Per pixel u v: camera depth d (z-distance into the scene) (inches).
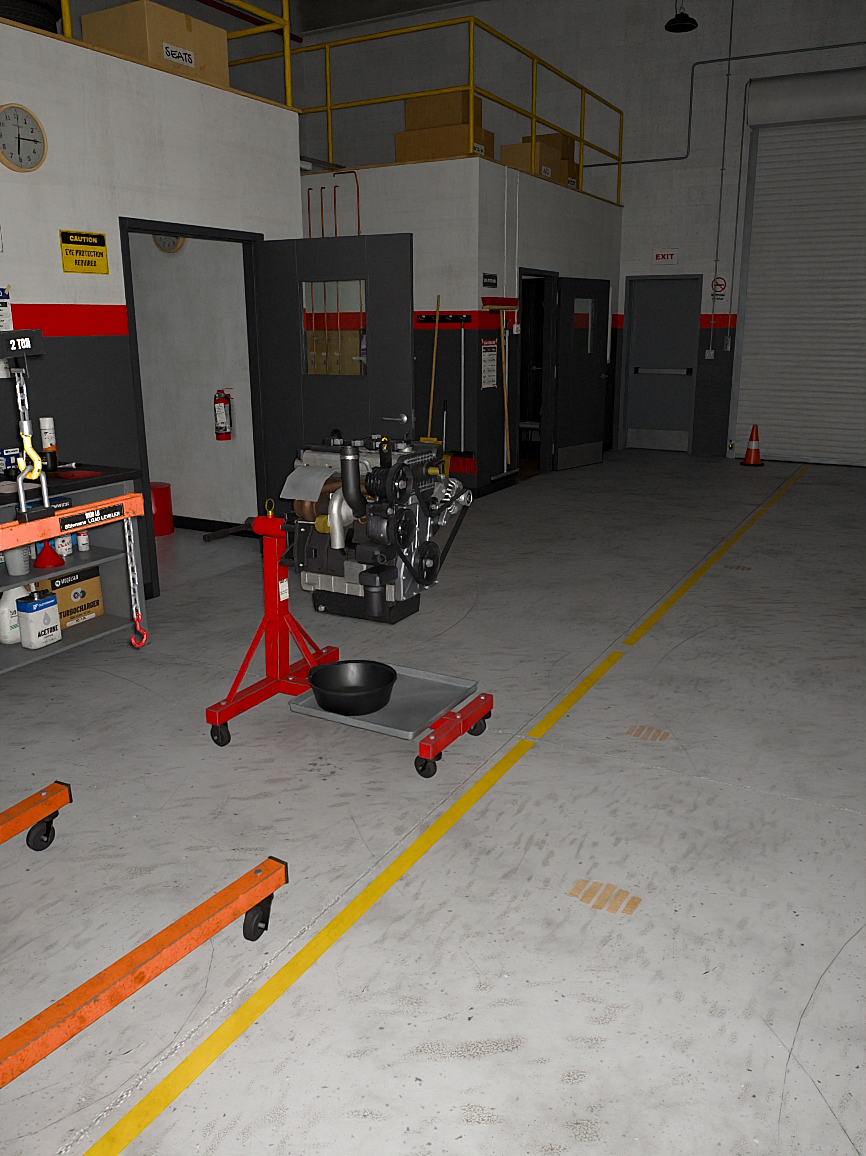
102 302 187.79
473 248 306.21
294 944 92.50
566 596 210.97
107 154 183.67
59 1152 68.42
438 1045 79.23
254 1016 82.64
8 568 161.29
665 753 133.54
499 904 98.86
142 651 176.60
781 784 124.15
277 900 99.69
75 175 177.72
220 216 214.28
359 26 469.06
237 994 85.44
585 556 247.12
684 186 411.09
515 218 327.47
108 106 182.18
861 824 113.87
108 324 189.93
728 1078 75.27
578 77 421.86
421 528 126.98
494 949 91.65
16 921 95.88
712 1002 83.99
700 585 219.23
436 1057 77.90
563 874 104.22
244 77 452.18
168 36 207.24
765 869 104.70
